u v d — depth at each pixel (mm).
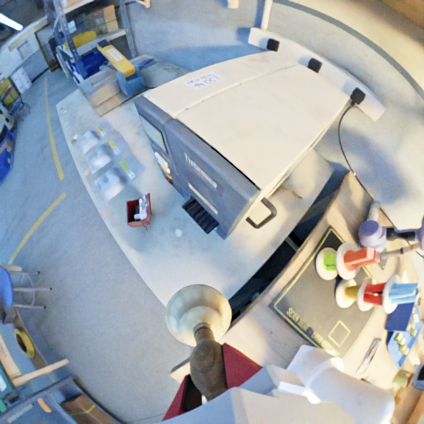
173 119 208
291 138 202
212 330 119
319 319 297
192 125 204
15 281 883
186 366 262
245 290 783
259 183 175
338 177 540
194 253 406
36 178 1326
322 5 148
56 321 837
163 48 729
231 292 373
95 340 836
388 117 252
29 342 513
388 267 333
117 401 594
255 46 420
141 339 884
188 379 60
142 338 888
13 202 1206
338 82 293
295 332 291
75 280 999
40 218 1162
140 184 472
